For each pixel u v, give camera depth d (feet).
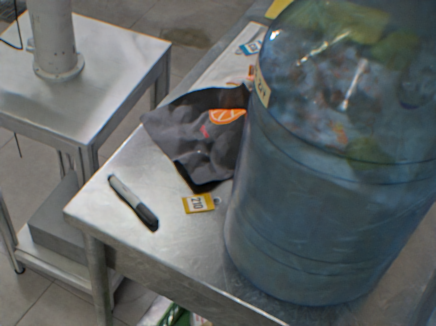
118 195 3.143
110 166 3.264
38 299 6.100
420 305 2.585
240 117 3.114
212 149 3.240
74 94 4.020
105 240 3.075
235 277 2.819
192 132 3.359
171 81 7.913
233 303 2.788
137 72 4.117
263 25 3.910
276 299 2.740
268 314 2.699
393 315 2.664
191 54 8.214
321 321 2.665
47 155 7.252
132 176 3.214
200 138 3.330
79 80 4.100
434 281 2.574
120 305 6.009
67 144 3.866
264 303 2.731
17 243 5.864
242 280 2.807
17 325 5.936
